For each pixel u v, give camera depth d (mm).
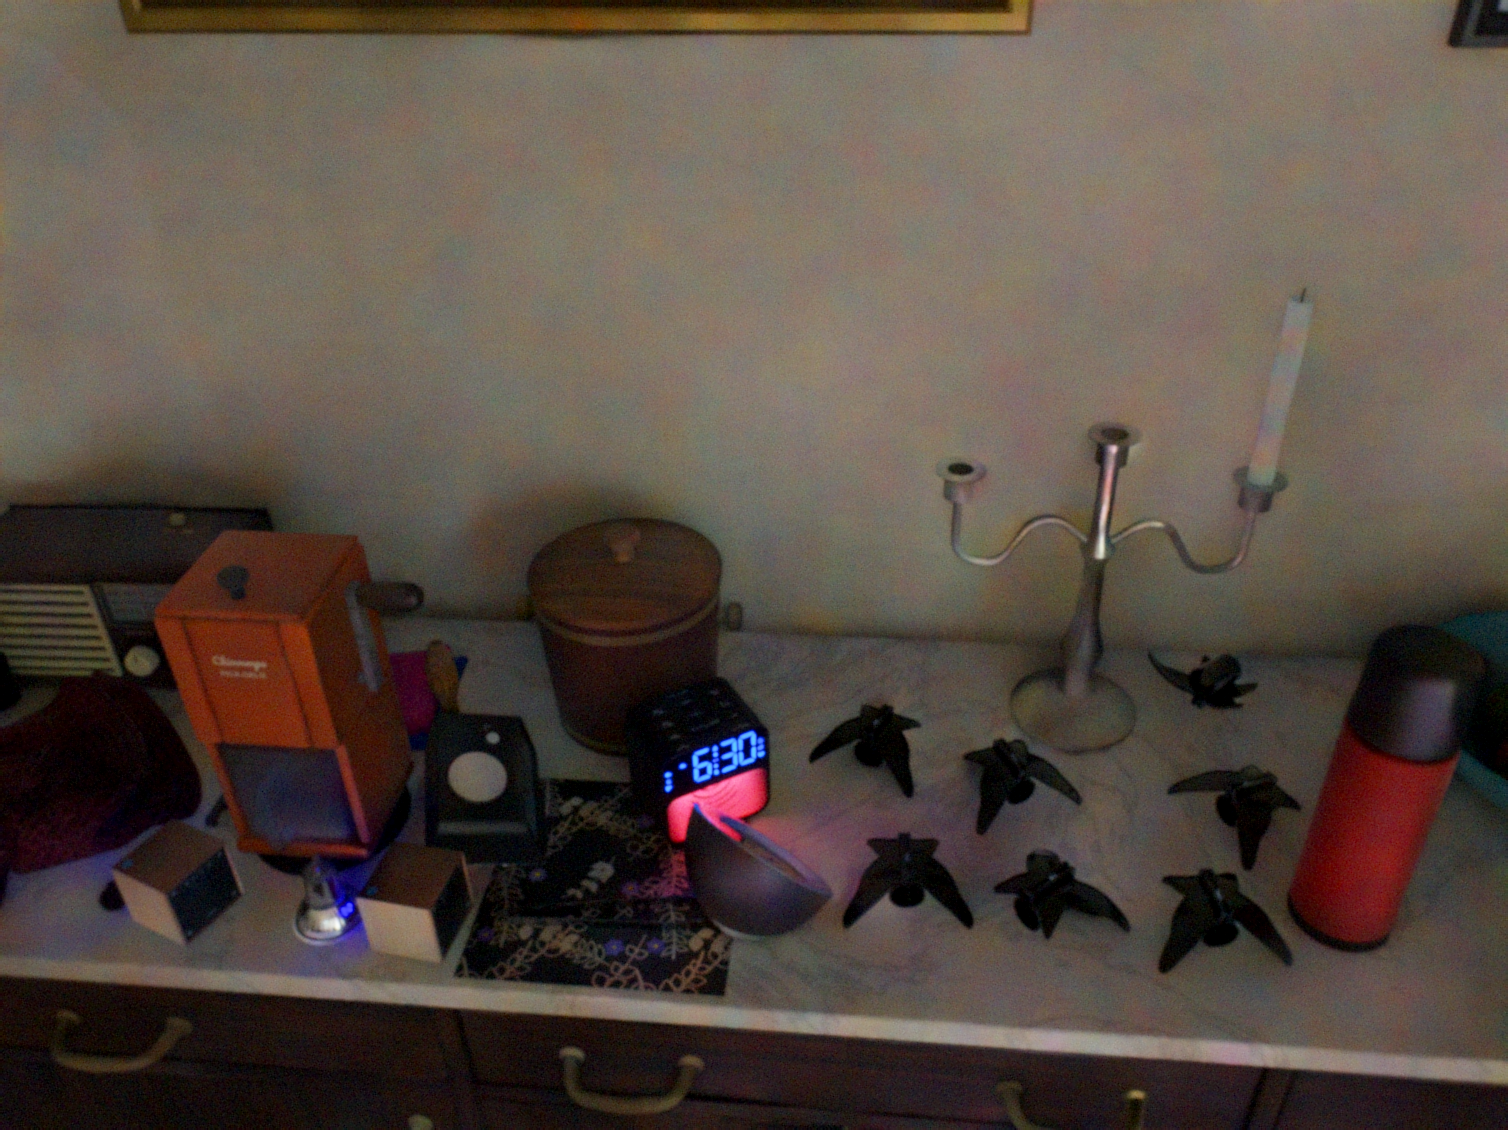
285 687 913
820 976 926
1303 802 1072
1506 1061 857
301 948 955
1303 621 1248
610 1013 919
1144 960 934
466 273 1126
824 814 1068
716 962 936
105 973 951
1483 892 984
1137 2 951
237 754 1001
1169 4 949
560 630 1055
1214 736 1146
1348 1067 873
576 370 1170
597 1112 1018
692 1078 956
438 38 1014
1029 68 984
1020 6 933
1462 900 978
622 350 1154
